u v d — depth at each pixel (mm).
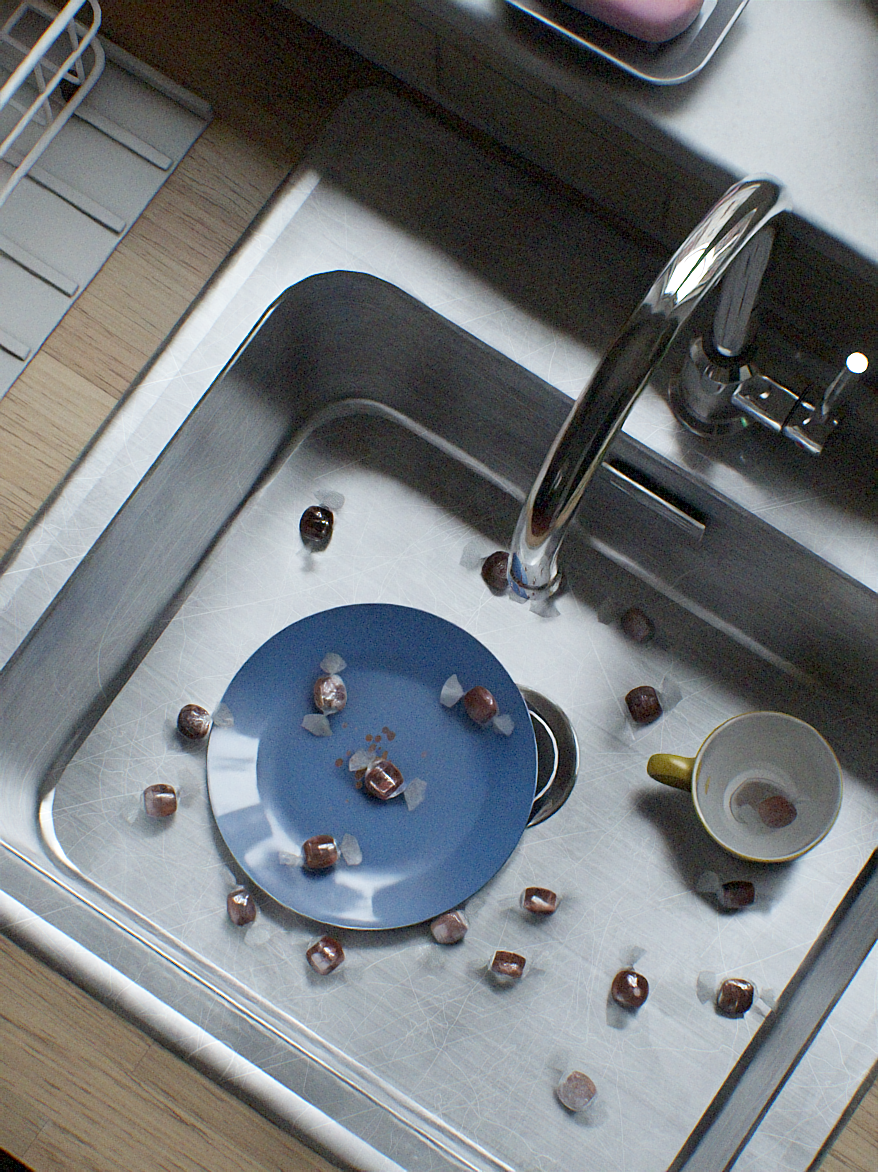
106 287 1543
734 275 1332
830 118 1351
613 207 1551
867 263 1339
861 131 1349
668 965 1619
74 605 1524
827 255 1359
